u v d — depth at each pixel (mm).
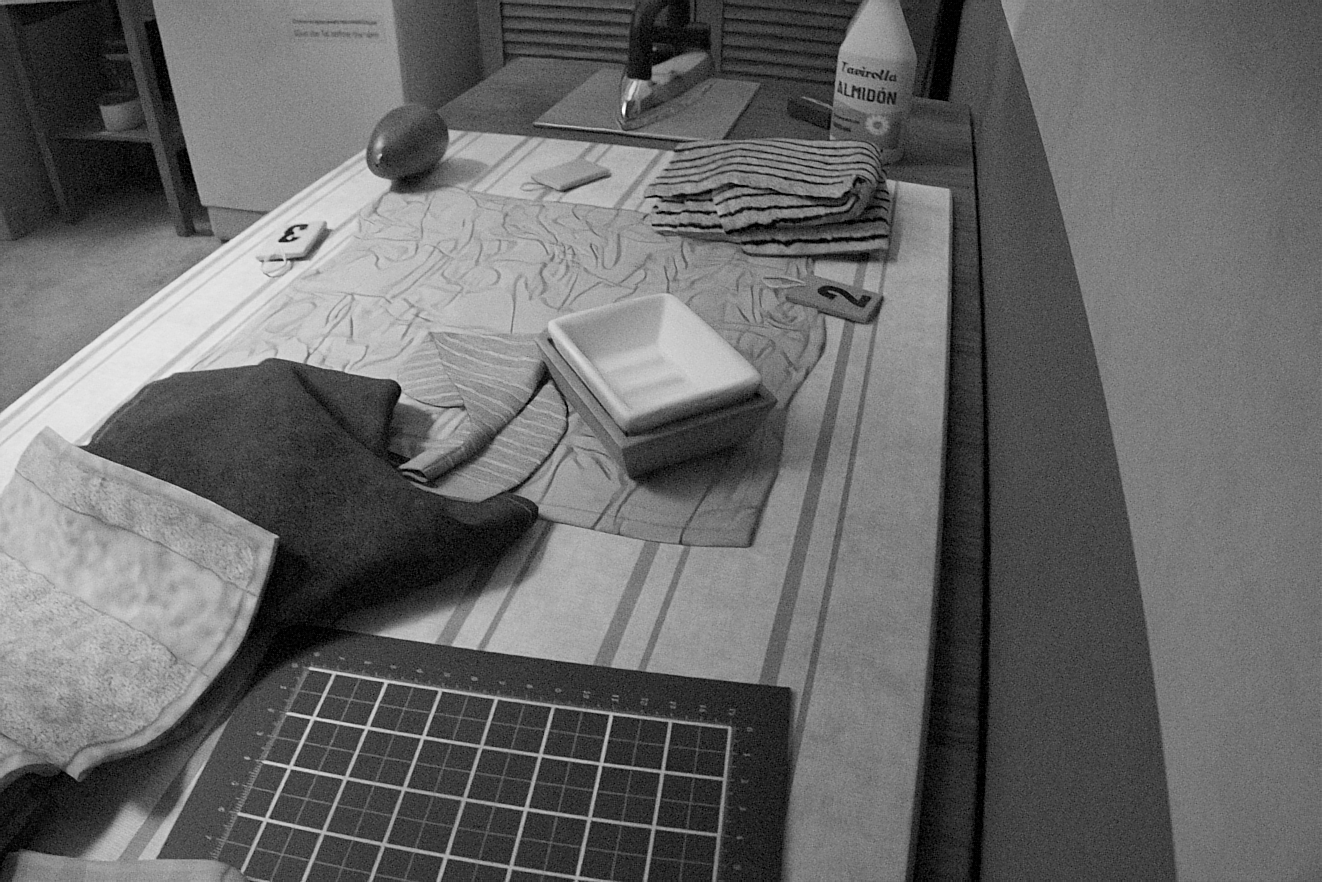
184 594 393
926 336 631
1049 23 555
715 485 500
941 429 545
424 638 412
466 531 423
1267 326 180
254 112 2330
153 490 399
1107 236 338
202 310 650
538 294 667
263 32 2172
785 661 405
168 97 2973
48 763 318
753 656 408
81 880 299
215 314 645
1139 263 288
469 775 354
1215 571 187
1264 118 192
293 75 2230
